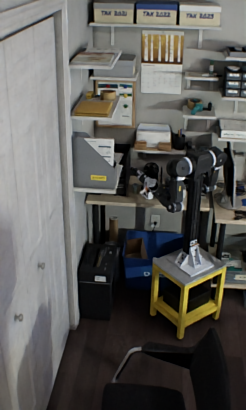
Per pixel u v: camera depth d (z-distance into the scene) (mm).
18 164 1914
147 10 2888
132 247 3782
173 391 2247
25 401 2210
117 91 3389
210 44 3165
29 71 1976
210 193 3685
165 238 3805
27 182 2060
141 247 3626
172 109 3412
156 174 3555
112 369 2937
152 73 3302
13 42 1742
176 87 3328
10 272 1901
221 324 3296
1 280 1804
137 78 3337
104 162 2752
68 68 2477
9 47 1704
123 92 3388
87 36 3031
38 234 2294
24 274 2092
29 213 2120
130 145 3516
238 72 3000
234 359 3005
